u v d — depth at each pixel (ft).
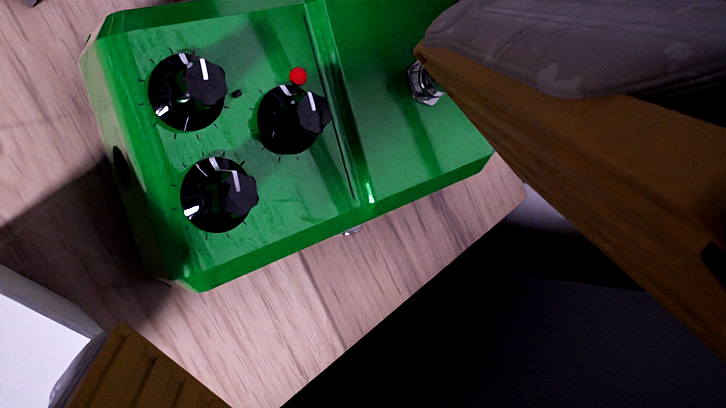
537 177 0.182
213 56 0.473
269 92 0.492
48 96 0.504
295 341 0.629
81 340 0.349
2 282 0.348
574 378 0.618
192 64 0.414
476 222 0.791
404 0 0.577
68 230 0.508
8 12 0.489
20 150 0.490
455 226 0.768
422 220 0.737
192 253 0.457
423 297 0.931
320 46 0.529
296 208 0.510
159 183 0.447
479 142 0.628
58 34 0.510
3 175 0.483
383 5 0.562
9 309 0.329
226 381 0.583
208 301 0.576
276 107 0.485
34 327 0.335
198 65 0.411
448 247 0.760
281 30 0.509
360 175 0.546
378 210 0.564
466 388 0.678
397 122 0.566
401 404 0.703
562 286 0.789
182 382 0.284
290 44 0.513
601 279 0.877
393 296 0.706
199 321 0.570
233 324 0.590
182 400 0.274
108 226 0.527
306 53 0.522
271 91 0.493
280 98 0.490
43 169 0.499
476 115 0.206
